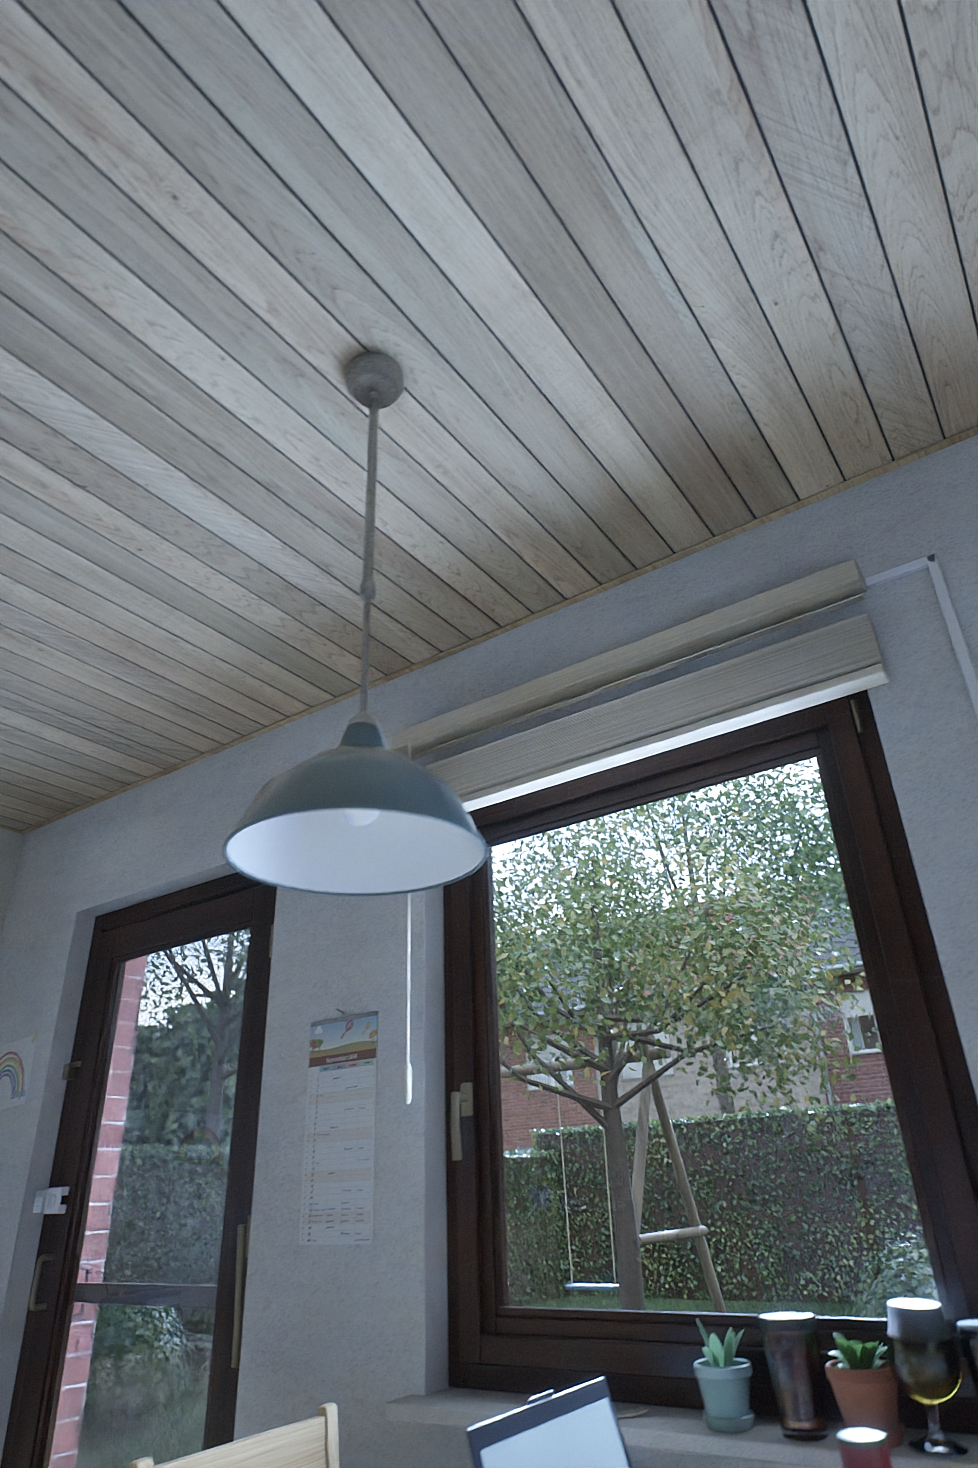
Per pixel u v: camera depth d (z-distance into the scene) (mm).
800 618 1783
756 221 1364
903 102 1221
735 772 1888
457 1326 1791
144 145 1230
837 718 1776
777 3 1112
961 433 1768
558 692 2073
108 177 1268
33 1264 2602
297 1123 2132
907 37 1152
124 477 1790
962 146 1276
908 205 1351
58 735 2750
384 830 1320
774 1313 1415
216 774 2850
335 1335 1864
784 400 1680
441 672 2417
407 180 1287
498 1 1098
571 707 2113
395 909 2201
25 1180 2655
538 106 1206
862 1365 1302
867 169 1300
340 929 2284
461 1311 1777
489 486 1853
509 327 1514
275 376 1584
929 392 1679
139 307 1452
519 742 2075
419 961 2098
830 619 1809
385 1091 2018
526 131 1234
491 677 2301
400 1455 1690
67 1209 2586
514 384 1622
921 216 1367
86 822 3206
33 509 1860
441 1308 1813
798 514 1944
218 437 1705
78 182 1271
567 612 2231
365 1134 2000
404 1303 1800
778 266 1433
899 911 1580
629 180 1300
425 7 1101
